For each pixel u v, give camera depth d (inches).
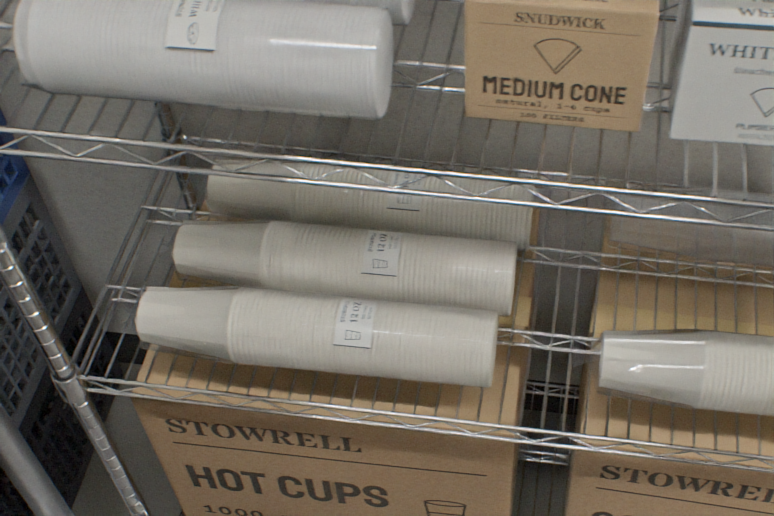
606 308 53.97
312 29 33.55
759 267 55.65
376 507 56.88
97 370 78.95
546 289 66.67
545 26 32.74
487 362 45.49
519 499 67.06
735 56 32.60
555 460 75.50
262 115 58.04
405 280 48.23
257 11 33.95
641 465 50.01
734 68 32.96
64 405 78.14
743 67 32.89
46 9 34.16
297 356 46.36
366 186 35.86
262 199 51.43
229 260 48.99
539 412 77.91
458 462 52.02
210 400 50.58
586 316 68.31
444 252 48.24
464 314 46.29
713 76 33.28
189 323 46.58
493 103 35.46
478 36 33.36
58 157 36.72
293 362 46.70
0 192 59.24
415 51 53.11
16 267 42.19
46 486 55.56
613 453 47.41
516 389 51.01
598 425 49.81
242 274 49.20
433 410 50.28
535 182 34.57
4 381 61.83
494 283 47.87
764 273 52.40
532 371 74.07
